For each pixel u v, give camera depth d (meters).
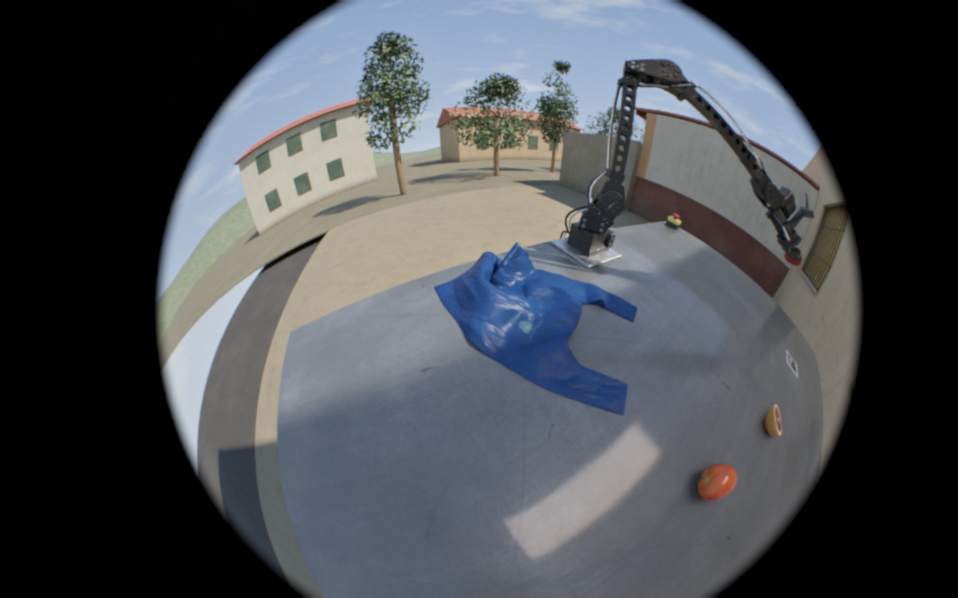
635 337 0.339
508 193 4.409
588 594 0.061
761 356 0.273
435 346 0.320
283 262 2.903
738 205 1.792
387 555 0.092
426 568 0.091
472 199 3.995
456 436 0.223
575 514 0.151
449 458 0.201
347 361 0.285
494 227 2.811
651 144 2.782
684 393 0.250
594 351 0.319
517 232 2.693
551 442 0.220
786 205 0.140
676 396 0.249
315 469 0.146
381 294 0.411
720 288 0.484
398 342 0.322
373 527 0.117
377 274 1.977
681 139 2.152
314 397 0.226
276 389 0.897
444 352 0.313
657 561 0.072
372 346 0.312
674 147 2.385
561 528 0.140
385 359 0.296
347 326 0.340
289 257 3.048
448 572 0.092
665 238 0.733
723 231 2.283
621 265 0.520
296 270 2.560
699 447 0.180
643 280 0.474
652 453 0.193
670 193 3.002
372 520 0.123
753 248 1.799
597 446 0.212
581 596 0.060
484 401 0.259
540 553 0.117
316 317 1.490
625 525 0.129
